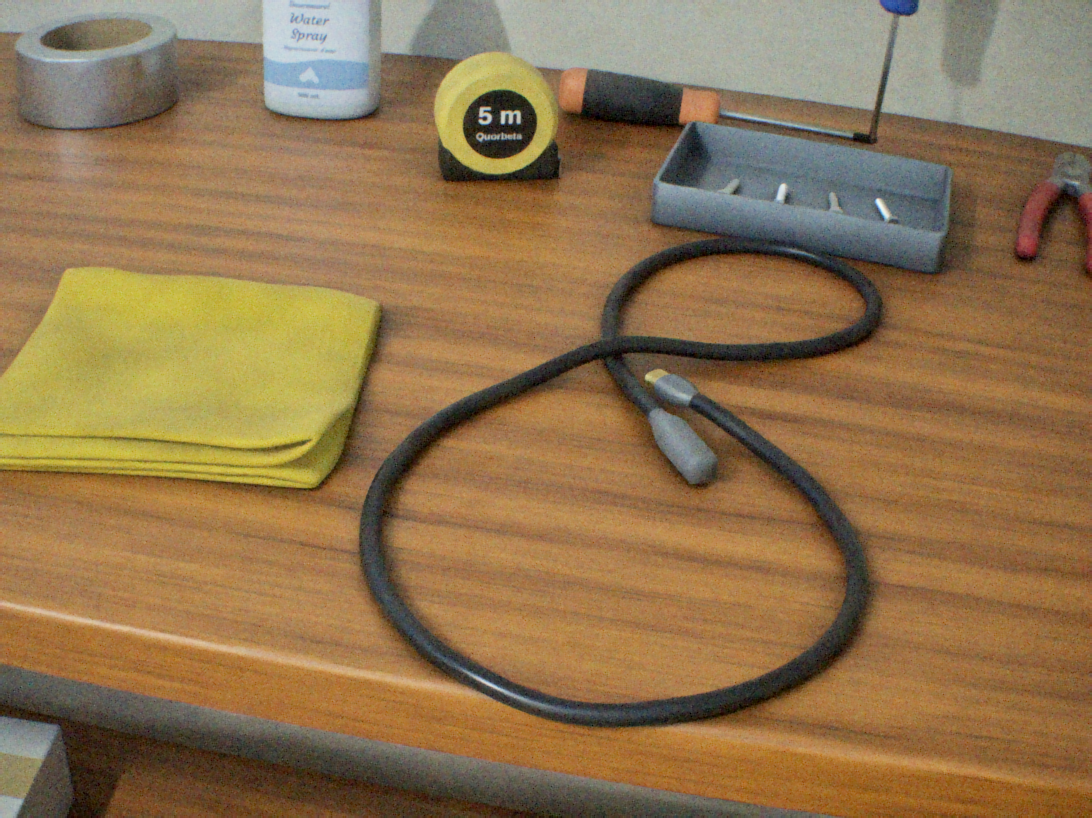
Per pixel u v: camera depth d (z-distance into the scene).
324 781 1.352
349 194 0.837
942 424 0.655
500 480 0.603
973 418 0.661
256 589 0.539
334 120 0.937
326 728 0.522
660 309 0.734
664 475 0.611
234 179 0.852
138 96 0.922
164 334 0.675
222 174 0.858
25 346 0.652
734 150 0.892
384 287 0.741
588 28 1.029
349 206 0.823
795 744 0.484
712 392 0.669
